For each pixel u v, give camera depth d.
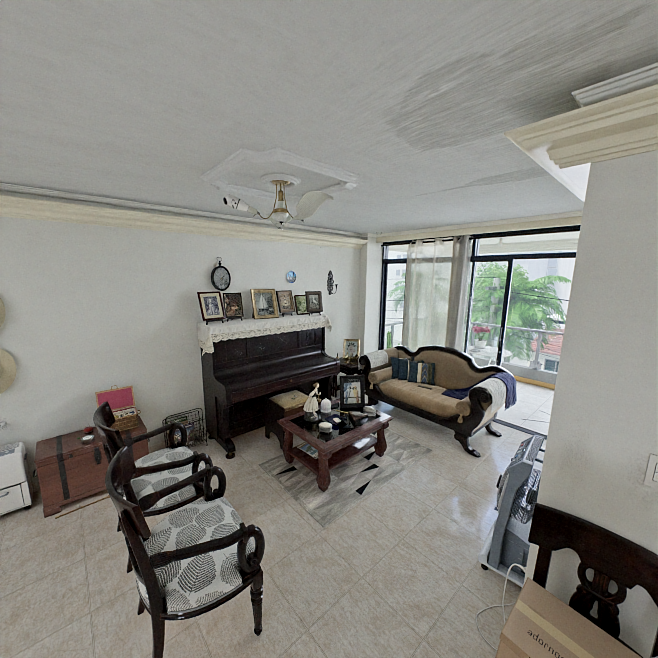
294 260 3.955
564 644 1.011
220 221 3.254
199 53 0.856
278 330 3.472
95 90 1.036
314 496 2.531
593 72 0.918
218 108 1.141
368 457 3.079
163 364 3.085
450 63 0.885
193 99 1.084
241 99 1.081
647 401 1.014
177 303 3.088
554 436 1.225
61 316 2.510
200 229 3.091
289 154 1.541
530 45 0.813
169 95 1.061
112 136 1.387
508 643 1.016
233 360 3.206
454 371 3.827
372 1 0.687
